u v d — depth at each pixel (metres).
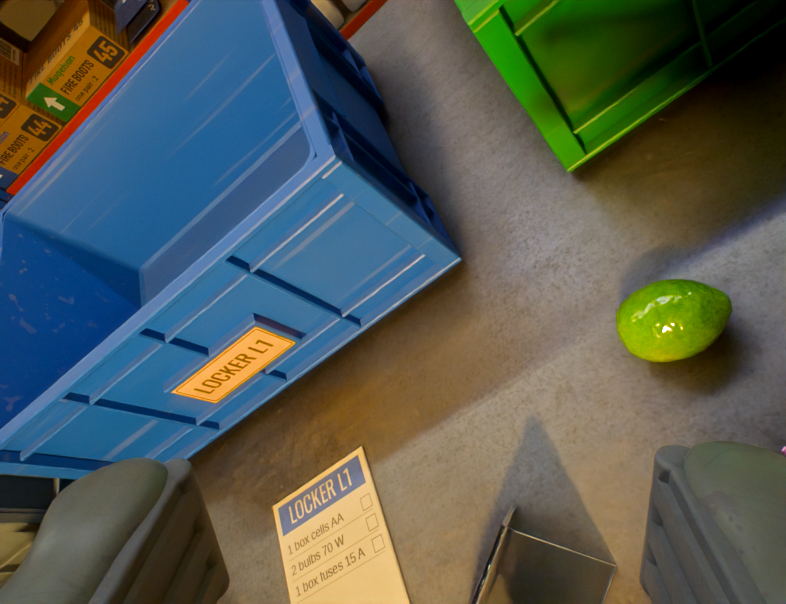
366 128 0.508
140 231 0.706
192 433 0.567
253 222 0.374
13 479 0.620
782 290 0.344
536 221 0.453
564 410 0.392
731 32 0.391
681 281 0.338
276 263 0.419
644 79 0.393
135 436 0.539
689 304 0.326
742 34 0.394
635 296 0.346
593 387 0.386
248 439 0.558
